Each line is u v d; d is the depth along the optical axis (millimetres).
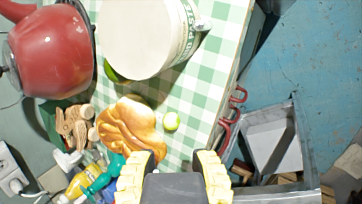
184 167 311
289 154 835
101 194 401
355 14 605
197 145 275
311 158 437
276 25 838
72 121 337
